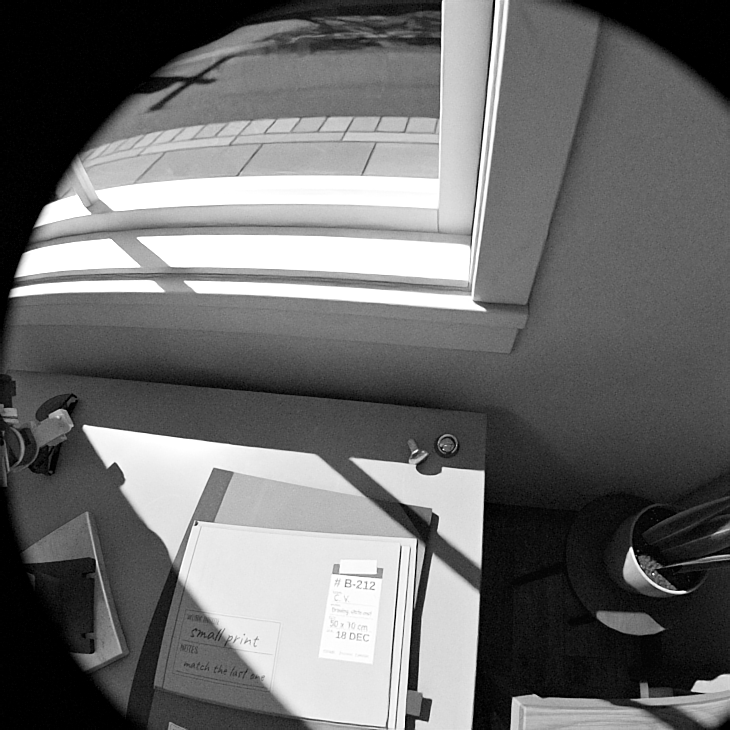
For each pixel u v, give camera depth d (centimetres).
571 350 51.6
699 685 68.1
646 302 42.6
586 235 36.4
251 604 42.7
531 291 43.5
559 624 108.0
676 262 37.3
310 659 39.8
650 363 51.8
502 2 20.8
